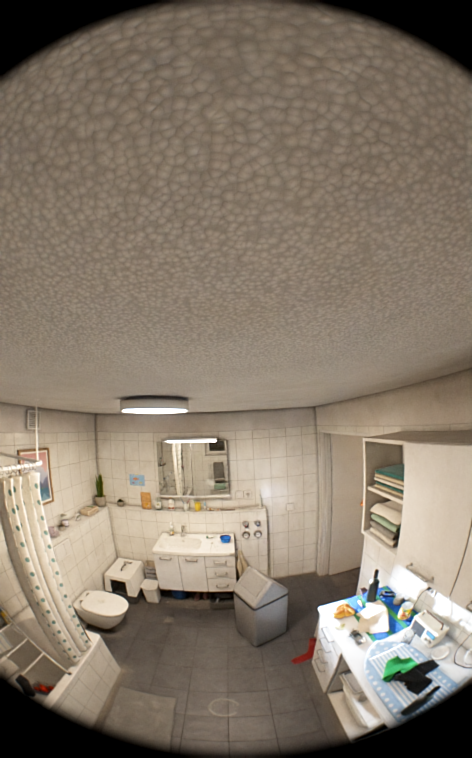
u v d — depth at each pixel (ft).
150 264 0.527
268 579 4.801
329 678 1.687
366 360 1.673
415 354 1.521
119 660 2.520
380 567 3.836
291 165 0.278
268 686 2.134
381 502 3.674
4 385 1.920
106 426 8.857
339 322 0.951
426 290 0.633
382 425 4.732
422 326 0.962
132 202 0.330
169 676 2.360
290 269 0.587
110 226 0.376
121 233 0.403
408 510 2.381
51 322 0.738
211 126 0.204
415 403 3.638
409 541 2.187
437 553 1.609
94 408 5.727
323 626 2.893
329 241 0.468
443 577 1.339
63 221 0.322
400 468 3.324
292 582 7.343
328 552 7.737
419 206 0.308
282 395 3.984
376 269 0.559
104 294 0.628
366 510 3.643
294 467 8.828
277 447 8.962
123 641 3.431
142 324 0.879
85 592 4.419
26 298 0.540
